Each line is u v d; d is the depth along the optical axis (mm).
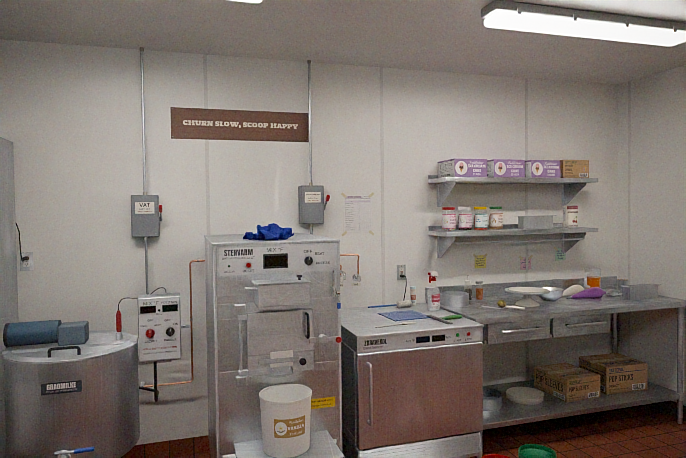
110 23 2816
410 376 2941
